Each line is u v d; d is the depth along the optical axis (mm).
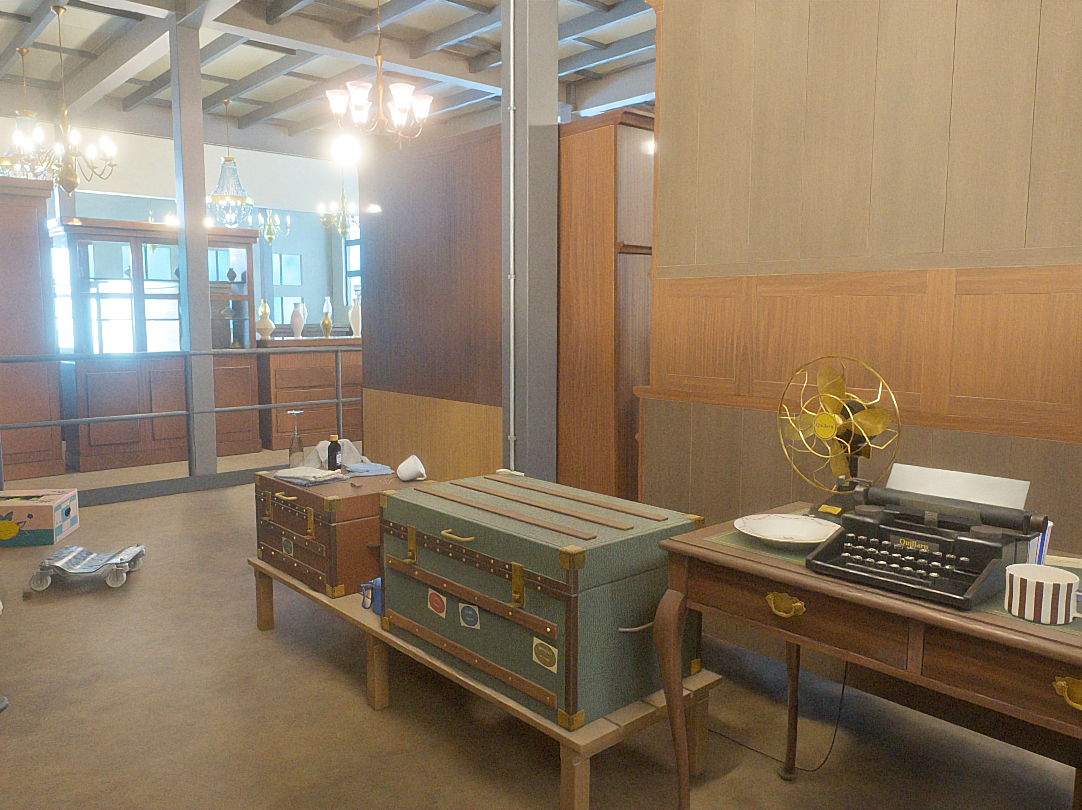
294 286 15013
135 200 13115
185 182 5524
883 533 1590
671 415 2732
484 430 3483
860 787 2186
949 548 1501
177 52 5423
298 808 2086
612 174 2889
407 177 3780
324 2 5691
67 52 6798
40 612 3431
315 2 5661
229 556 4220
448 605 2255
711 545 1757
